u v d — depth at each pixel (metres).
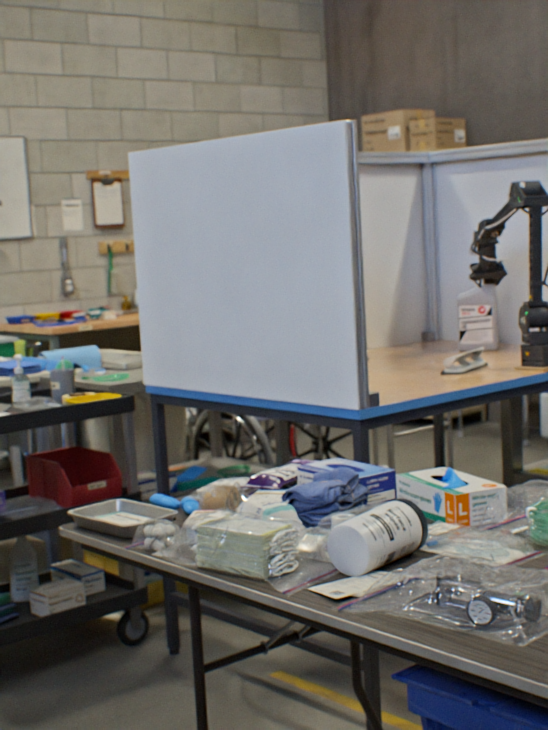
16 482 6.524
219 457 5.095
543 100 7.221
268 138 3.148
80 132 7.338
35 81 7.120
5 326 6.875
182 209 3.482
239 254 3.302
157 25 7.665
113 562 4.419
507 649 1.753
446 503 2.465
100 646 3.966
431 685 1.941
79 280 7.394
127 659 3.831
